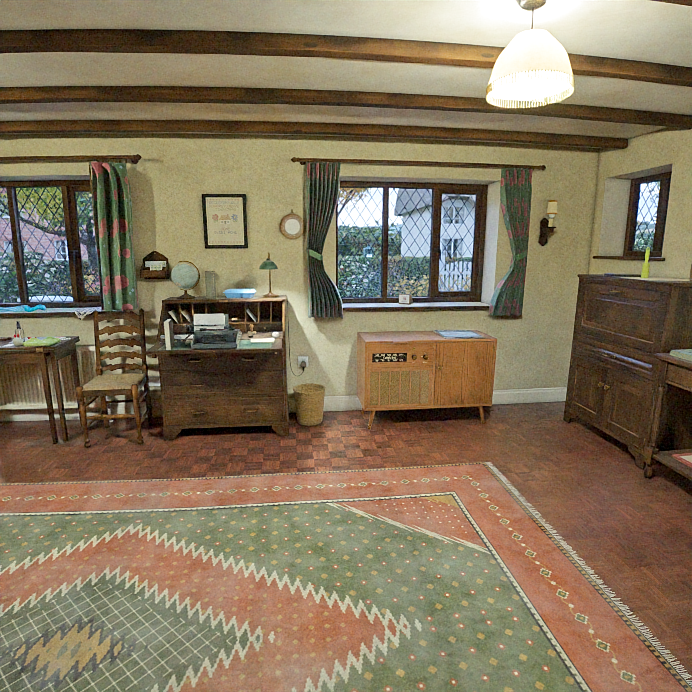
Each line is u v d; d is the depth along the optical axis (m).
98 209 3.117
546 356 4.016
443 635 1.571
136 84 2.287
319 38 1.780
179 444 3.194
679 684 1.337
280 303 3.614
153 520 2.265
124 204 3.204
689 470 2.418
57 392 3.130
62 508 2.351
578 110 2.591
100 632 1.564
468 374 3.449
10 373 3.432
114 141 3.250
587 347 3.325
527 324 3.929
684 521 2.221
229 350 2.857
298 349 3.746
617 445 3.150
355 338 3.781
